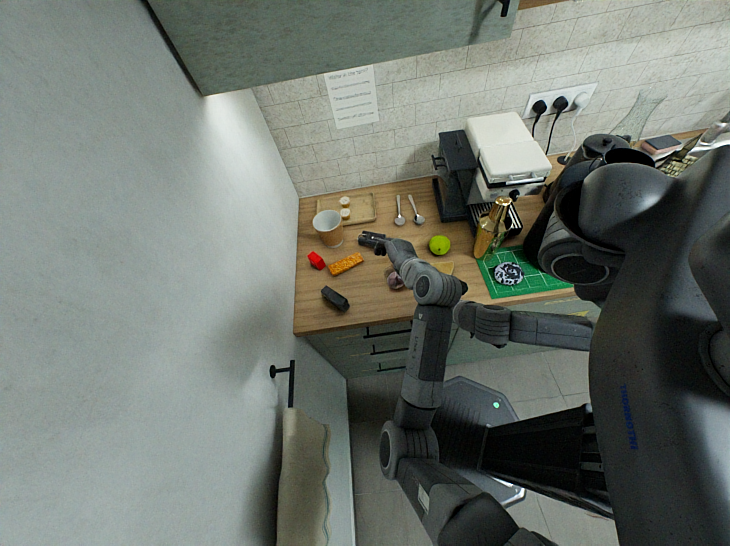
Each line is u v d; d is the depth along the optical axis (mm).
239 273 588
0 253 220
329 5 439
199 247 469
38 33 273
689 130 1104
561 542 1156
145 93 402
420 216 1031
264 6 432
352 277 929
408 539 1220
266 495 556
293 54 487
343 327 849
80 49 314
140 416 316
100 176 314
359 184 1159
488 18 474
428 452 473
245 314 586
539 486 628
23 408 219
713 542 145
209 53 473
